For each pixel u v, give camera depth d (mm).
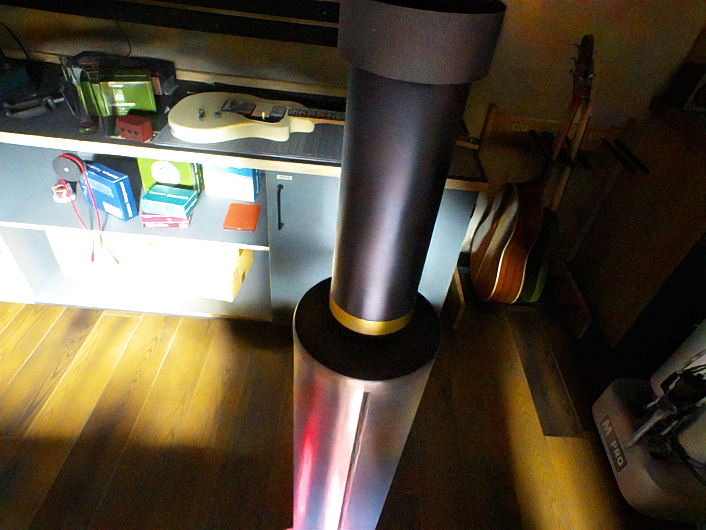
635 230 1777
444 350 1866
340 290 134
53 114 1353
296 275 1594
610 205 1958
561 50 1617
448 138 100
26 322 1753
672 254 1569
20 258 1633
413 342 149
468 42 83
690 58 1614
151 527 1257
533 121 1744
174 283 1799
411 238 116
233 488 1360
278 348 1785
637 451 1394
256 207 1711
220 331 1820
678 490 1302
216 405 1566
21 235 1628
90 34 1622
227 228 1606
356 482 185
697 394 1119
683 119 1554
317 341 145
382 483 198
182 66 1686
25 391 1532
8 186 1547
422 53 82
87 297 1764
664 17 1544
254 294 1872
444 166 106
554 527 1369
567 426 1646
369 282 125
